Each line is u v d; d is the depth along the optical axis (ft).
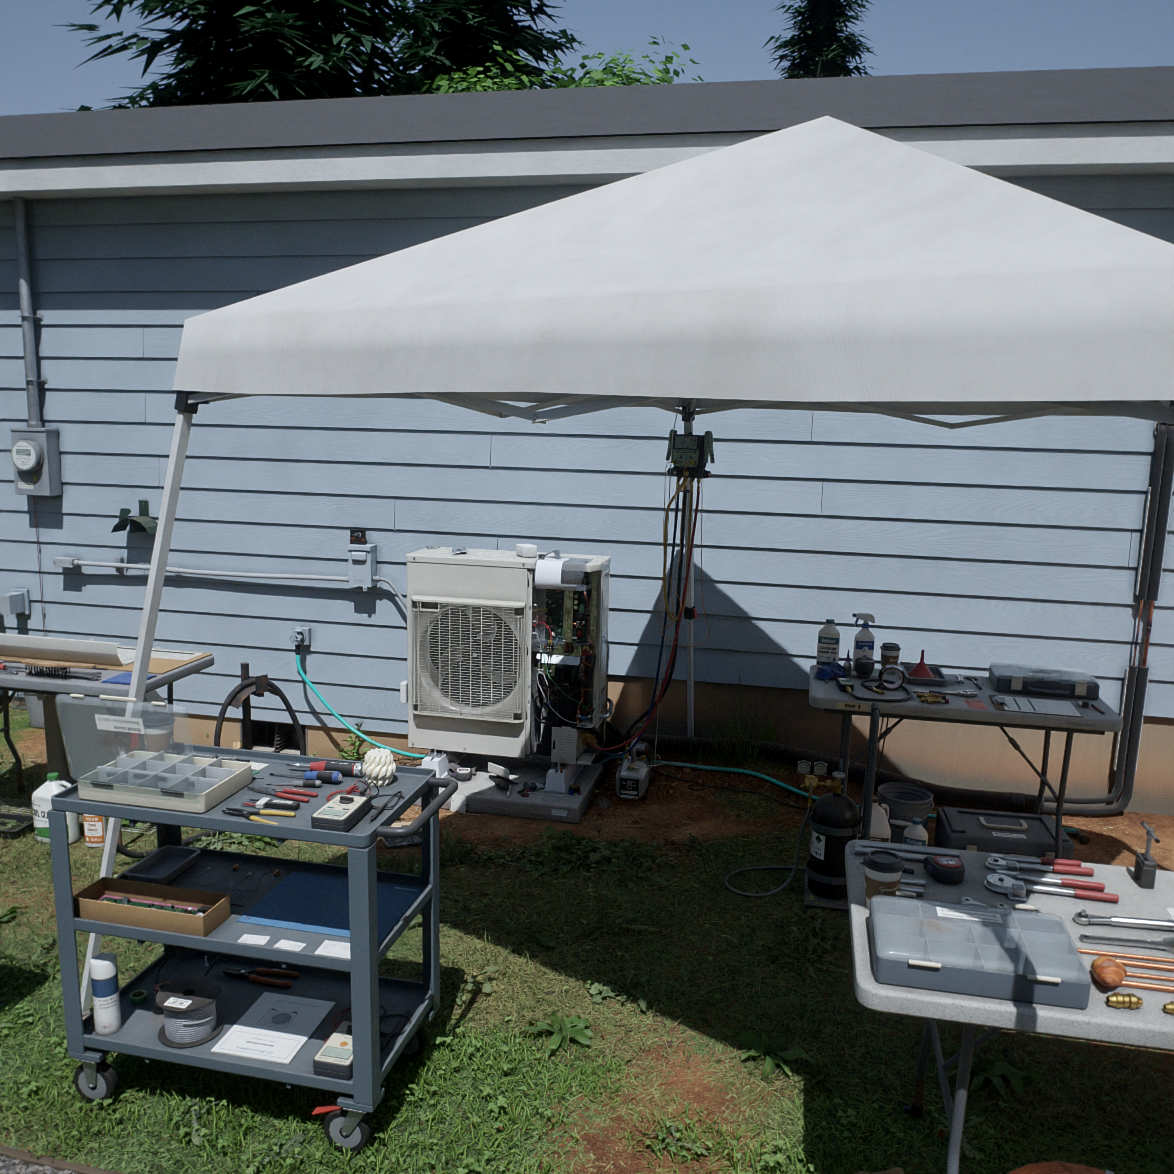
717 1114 8.908
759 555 16.669
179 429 9.065
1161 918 7.553
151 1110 8.758
